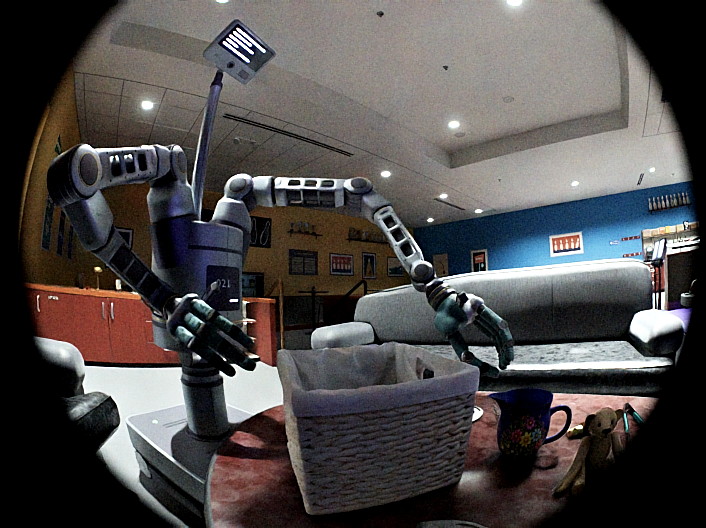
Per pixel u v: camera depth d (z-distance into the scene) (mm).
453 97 3933
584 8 1713
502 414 414
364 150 5034
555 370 1073
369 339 2059
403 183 6772
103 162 449
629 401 408
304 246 8542
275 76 3178
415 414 336
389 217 1080
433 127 4875
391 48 2981
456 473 344
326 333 1824
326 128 4241
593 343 1258
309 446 298
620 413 262
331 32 2704
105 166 457
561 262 7941
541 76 3106
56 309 1605
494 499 279
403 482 315
